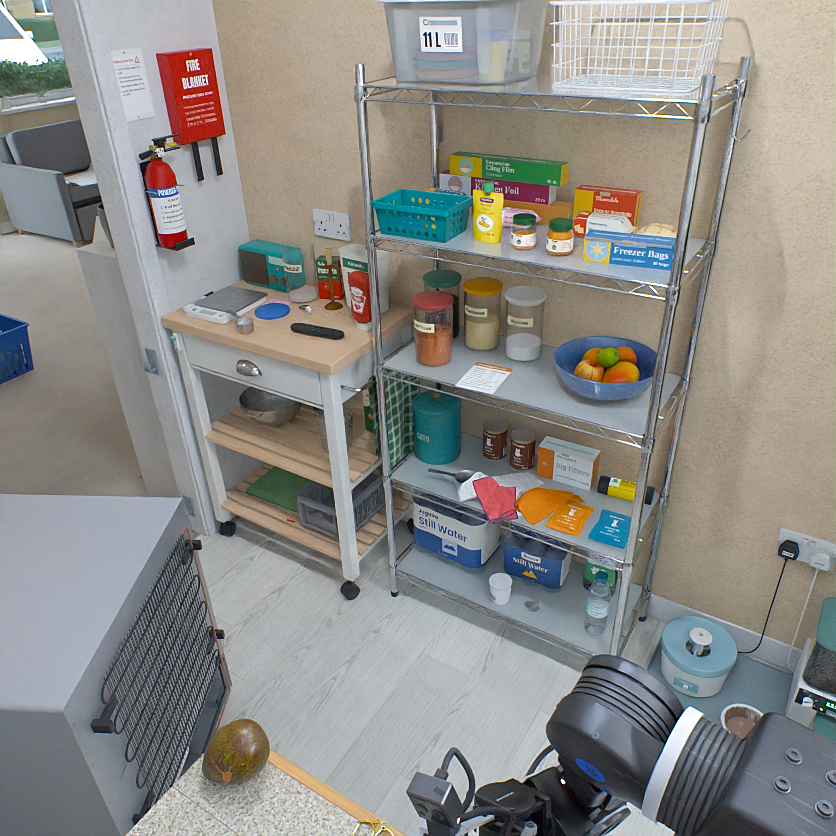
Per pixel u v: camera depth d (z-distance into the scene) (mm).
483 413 2289
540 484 2090
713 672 1957
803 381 1707
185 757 1779
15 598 1460
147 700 1503
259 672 2164
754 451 1855
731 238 1645
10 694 1260
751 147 1538
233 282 2482
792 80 1444
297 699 2078
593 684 664
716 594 2128
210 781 921
